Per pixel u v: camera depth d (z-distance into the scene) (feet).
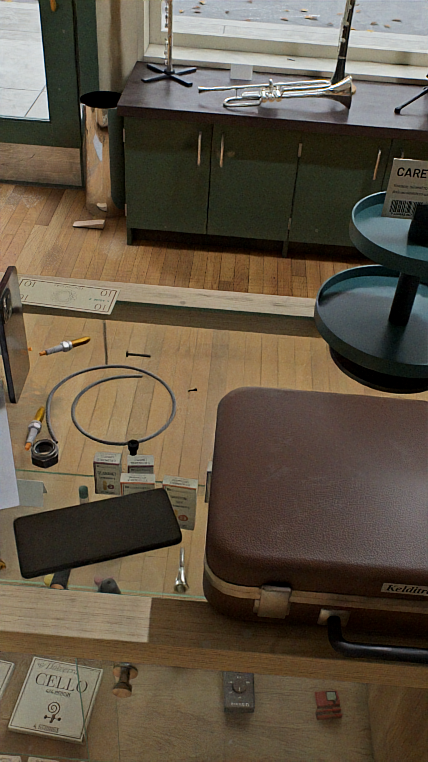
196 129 8.834
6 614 2.300
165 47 9.250
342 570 2.122
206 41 10.065
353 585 2.145
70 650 2.311
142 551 2.492
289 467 2.399
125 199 10.494
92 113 9.566
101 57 9.843
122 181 10.271
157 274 9.500
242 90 9.206
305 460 2.427
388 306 3.358
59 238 10.030
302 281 9.583
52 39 9.730
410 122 8.733
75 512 2.578
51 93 10.199
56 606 2.331
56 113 10.379
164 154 9.064
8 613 2.303
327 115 8.741
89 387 3.108
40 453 2.816
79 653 2.319
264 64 9.765
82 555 2.445
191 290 3.726
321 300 3.362
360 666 2.268
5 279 2.759
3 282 2.743
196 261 9.796
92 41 9.667
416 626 2.266
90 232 10.201
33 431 2.846
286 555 2.136
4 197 10.813
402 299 3.161
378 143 8.812
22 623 2.280
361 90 9.469
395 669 2.267
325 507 2.281
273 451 2.450
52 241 9.960
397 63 10.103
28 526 2.519
